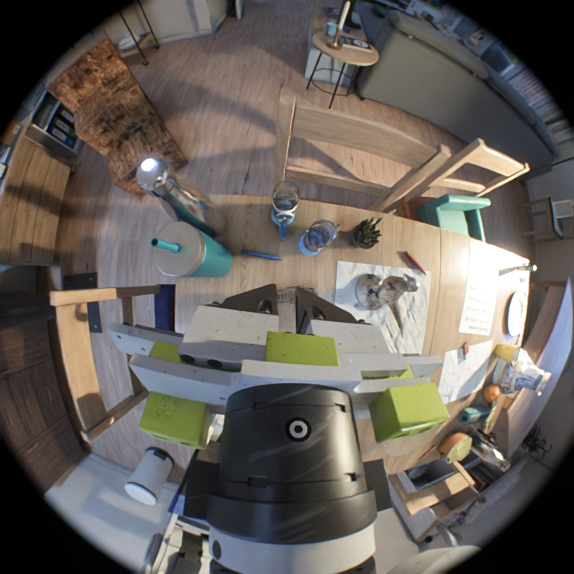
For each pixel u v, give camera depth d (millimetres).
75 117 505
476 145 347
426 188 628
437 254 486
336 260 460
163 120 1065
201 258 244
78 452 895
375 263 469
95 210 1052
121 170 810
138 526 618
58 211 926
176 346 85
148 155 825
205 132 1107
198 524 120
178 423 70
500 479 670
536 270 1450
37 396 675
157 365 67
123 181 848
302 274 455
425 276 484
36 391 679
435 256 486
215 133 1115
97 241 1069
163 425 67
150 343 86
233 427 59
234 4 959
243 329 92
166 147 866
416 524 730
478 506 571
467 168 1306
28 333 706
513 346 460
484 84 571
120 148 798
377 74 857
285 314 456
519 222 1415
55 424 766
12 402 427
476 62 456
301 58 1124
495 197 1356
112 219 1075
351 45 628
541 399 628
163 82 1028
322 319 111
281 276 451
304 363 70
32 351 722
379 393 77
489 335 527
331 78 1109
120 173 811
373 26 749
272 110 1139
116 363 1120
